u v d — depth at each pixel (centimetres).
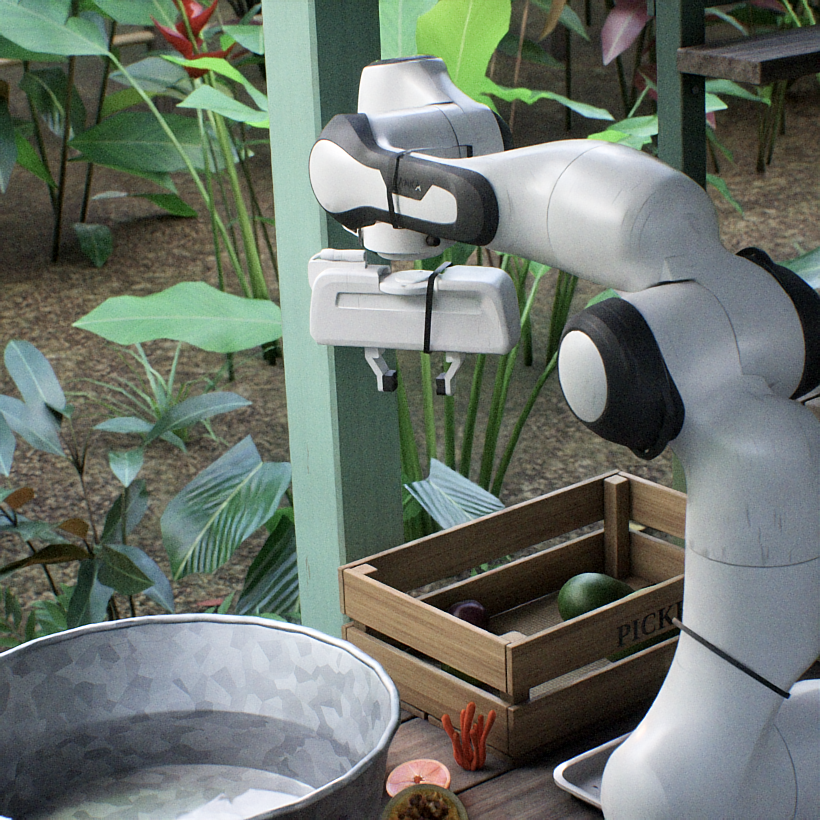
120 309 436.7
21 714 189.5
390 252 196.5
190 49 536.9
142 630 194.3
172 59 473.0
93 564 393.8
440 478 398.4
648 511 239.7
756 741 155.1
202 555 389.6
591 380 153.4
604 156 163.2
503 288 197.8
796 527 151.1
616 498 240.2
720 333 154.4
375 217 180.5
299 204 219.4
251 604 395.6
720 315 155.0
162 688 195.5
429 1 455.4
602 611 207.3
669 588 212.7
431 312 199.1
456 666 208.0
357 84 215.5
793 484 150.4
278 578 396.8
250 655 193.8
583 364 153.8
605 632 208.2
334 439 225.2
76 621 379.1
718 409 153.1
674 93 235.5
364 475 228.6
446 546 228.3
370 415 227.1
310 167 185.7
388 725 172.7
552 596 239.0
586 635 206.6
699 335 153.8
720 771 155.2
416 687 214.4
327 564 231.9
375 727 182.3
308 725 191.8
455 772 204.4
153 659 194.9
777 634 153.5
